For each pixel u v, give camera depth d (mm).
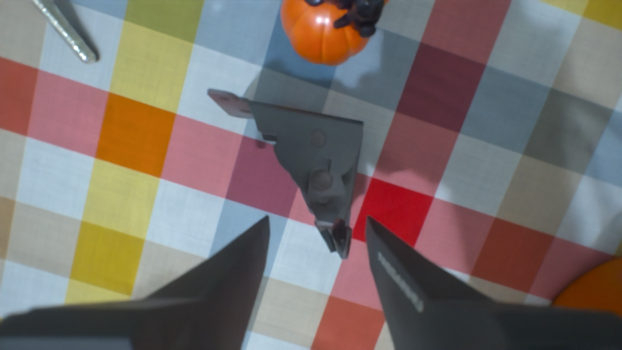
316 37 152
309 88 195
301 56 174
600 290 191
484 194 206
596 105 196
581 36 190
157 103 196
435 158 202
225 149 201
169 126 198
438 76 193
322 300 218
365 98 196
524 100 196
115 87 194
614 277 192
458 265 214
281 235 210
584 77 194
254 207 207
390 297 95
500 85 194
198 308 66
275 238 210
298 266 214
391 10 187
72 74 193
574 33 189
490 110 197
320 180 141
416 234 210
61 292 217
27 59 192
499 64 192
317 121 144
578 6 187
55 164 202
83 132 199
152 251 212
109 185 204
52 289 216
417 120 198
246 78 194
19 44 190
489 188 205
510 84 194
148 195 206
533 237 210
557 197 206
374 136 199
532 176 204
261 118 141
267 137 190
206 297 70
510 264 213
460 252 212
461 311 56
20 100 196
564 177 204
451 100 196
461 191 205
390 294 95
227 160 202
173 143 200
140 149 201
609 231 210
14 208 207
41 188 205
